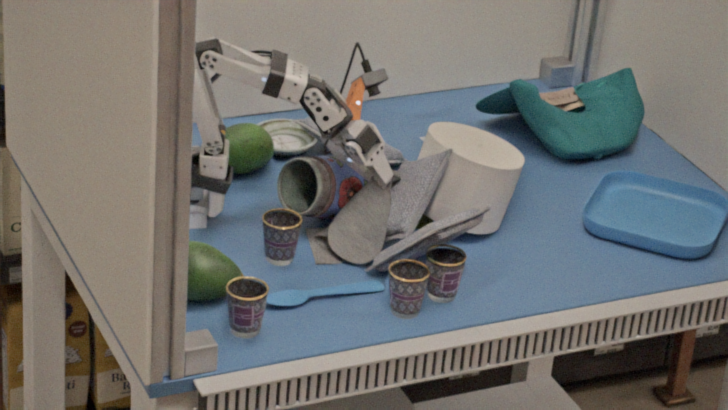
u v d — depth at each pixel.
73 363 2.959
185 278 1.970
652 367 3.519
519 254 2.337
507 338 2.175
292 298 2.193
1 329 2.779
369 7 2.624
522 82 2.512
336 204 2.315
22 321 2.882
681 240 2.401
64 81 2.152
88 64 2.044
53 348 2.606
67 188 2.212
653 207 2.475
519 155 2.375
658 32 2.638
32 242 2.506
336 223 2.309
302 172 2.358
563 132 2.546
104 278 2.113
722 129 2.526
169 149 1.884
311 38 2.607
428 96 2.730
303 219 2.372
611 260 2.343
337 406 2.581
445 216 2.328
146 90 1.857
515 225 2.404
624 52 2.728
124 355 2.140
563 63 2.786
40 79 2.256
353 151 2.254
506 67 2.781
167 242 1.948
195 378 2.042
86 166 2.116
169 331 2.007
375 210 2.302
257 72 2.209
